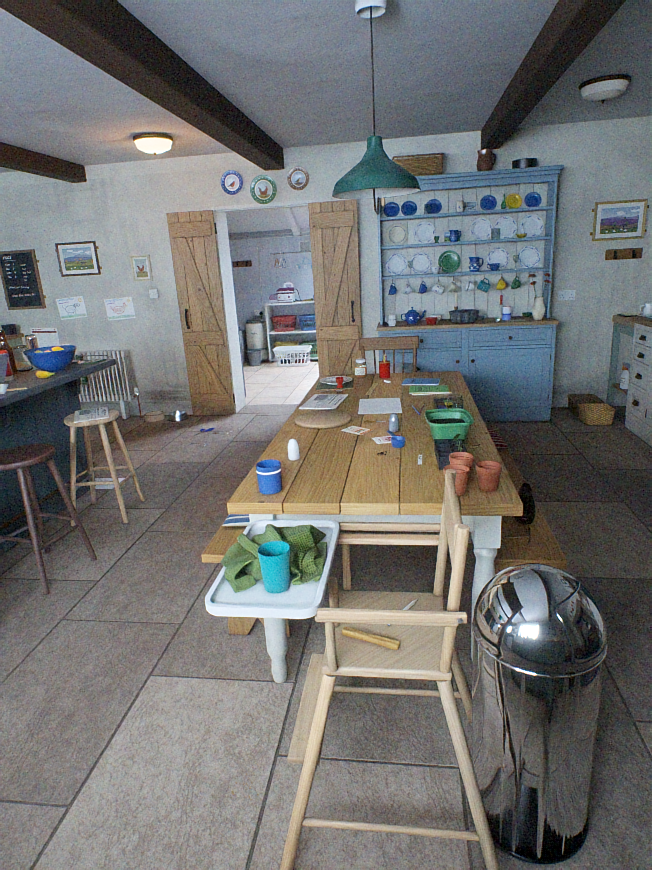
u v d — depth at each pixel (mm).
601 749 1677
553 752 1274
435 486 1773
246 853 1438
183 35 2458
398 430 2353
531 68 2828
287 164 4997
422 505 1659
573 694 1230
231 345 5636
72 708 1954
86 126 3859
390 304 5224
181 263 5302
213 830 1501
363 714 1857
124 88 3117
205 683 2036
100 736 1829
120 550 3052
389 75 3153
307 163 4973
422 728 1788
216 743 1776
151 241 5359
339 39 2603
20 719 1918
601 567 2626
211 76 3001
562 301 5038
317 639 2239
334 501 1706
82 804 1597
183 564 2869
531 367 4804
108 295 5574
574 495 3406
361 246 5122
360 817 1514
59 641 2318
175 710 1919
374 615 1168
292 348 8457
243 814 1540
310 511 1713
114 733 1842
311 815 1527
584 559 2701
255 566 1297
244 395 6059
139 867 1419
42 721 1904
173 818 1541
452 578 1173
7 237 5532
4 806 1604
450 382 3205
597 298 4993
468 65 3062
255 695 1965
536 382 4836
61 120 3676
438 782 1602
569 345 5143
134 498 3744
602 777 1588
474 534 1730
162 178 5173
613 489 3462
